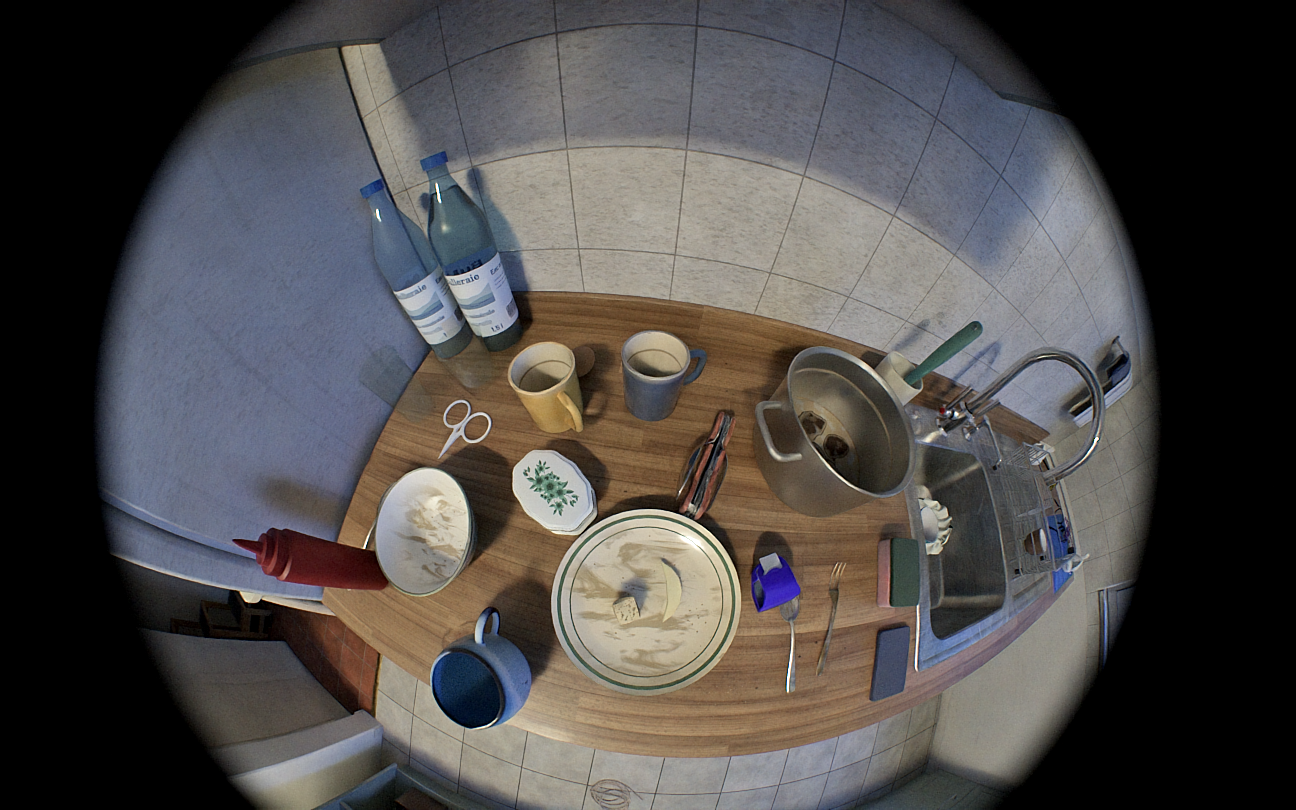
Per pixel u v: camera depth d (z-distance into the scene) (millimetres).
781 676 194
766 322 394
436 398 390
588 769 556
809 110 137
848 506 233
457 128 191
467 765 489
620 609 215
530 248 365
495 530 288
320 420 244
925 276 232
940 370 353
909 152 117
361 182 195
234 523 97
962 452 323
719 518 297
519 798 425
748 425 362
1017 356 211
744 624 232
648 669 200
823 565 258
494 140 215
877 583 233
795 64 98
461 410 377
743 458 336
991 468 295
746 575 261
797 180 212
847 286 308
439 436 353
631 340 316
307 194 125
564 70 143
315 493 234
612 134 212
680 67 134
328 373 249
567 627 219
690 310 409
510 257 381
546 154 237
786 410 258
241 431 119
